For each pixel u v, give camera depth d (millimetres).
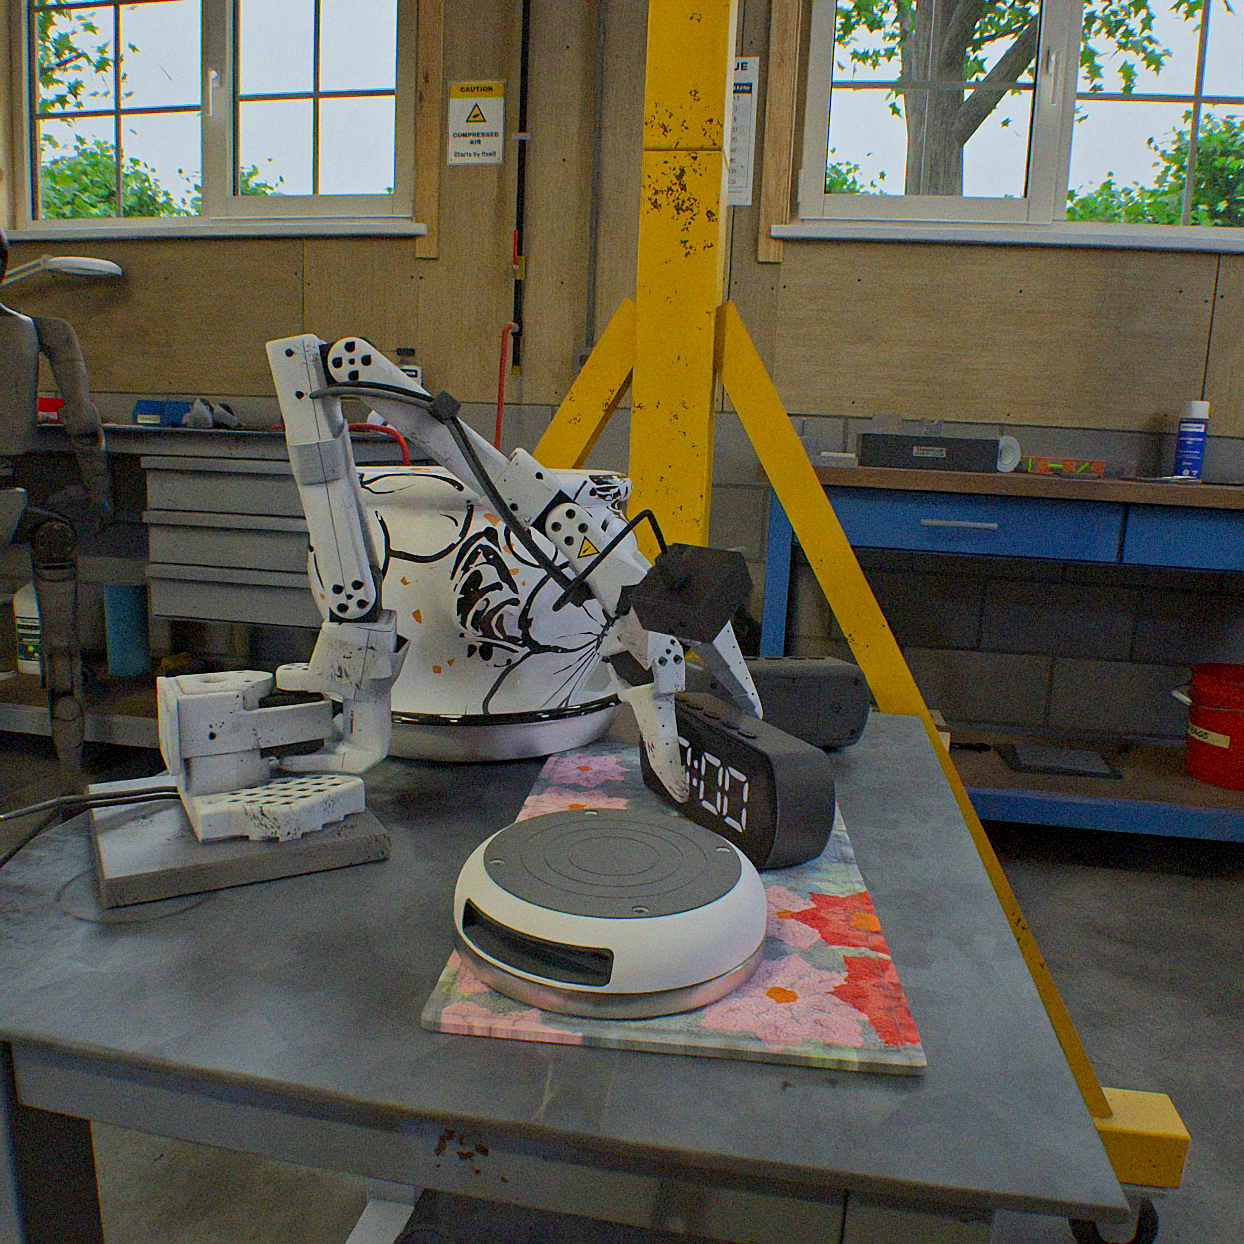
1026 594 2589
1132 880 2159
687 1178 346
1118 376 2455
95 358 2936
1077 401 2483
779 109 2470
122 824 493
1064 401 2488
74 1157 434
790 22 2427
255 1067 333
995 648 2629
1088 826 2081
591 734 687
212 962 398
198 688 488
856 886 487
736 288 2580
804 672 693
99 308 2904
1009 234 2408
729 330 986
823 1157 303
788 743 509
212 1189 1162
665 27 927
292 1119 372
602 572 517
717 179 945
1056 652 2602
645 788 612
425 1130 362
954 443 2162
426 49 2593
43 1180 414
